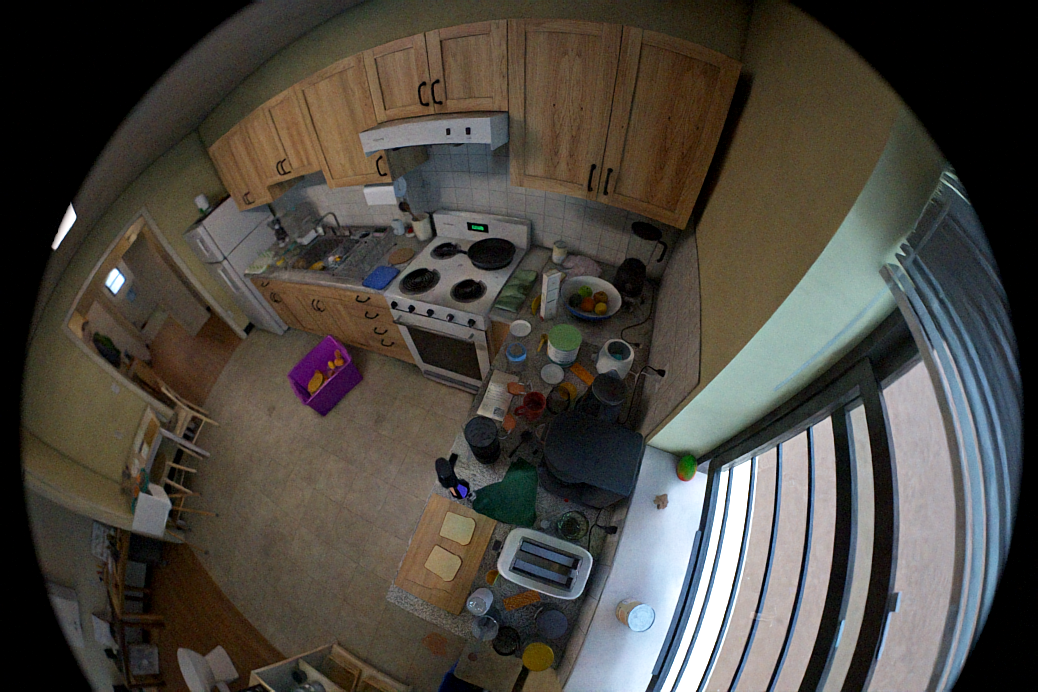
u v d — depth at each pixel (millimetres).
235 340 2543
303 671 1016
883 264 152
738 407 577
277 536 1745
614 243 1371
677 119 520
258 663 1292
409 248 1568
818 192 195
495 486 1029
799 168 225
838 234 180
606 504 884
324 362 2233
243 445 2024
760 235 396
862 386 266
